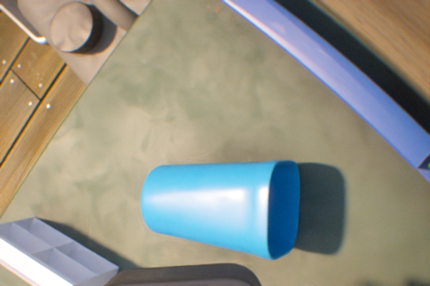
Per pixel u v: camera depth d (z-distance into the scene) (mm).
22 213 508
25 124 1417
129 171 451
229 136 409
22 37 1373
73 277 454
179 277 144
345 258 386
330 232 388
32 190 498
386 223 369
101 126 455
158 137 435
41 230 500
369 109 313
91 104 456
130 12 606
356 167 372
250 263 419
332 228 387
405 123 305
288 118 387
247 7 334
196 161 424
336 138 375
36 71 1370
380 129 312
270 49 384
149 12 419
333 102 371
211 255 432
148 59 427
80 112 462
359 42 354
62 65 1333
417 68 201
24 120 1411
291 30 325
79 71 762
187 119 421
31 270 434
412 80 207
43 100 1376
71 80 1329
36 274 432
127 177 453
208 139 417
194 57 410
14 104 1418
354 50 357
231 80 401
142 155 443
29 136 1413
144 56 428
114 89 444
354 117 366
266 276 415
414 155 306
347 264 387
